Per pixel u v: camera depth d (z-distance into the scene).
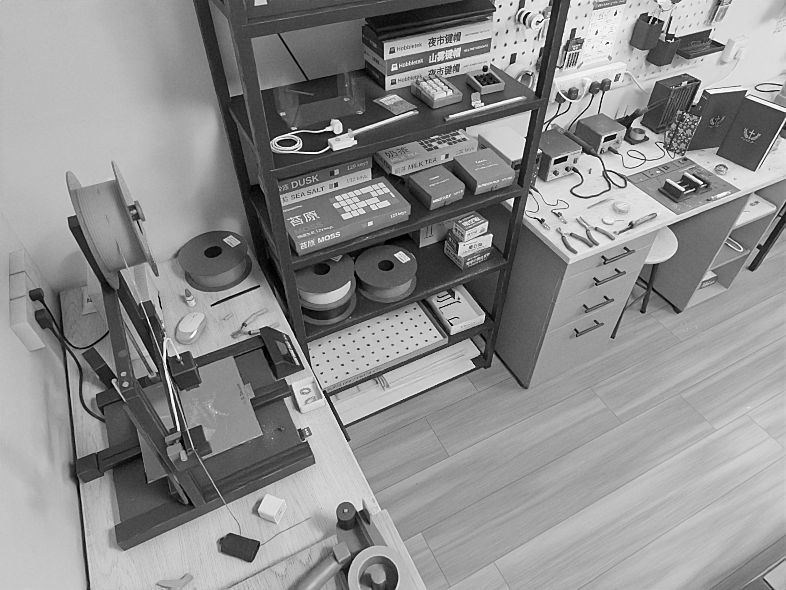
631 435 2.042
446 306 2.103
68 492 1.110
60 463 1.124
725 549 1.751
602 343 2.201
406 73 1.424
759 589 1.414
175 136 1.428
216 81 1.339
